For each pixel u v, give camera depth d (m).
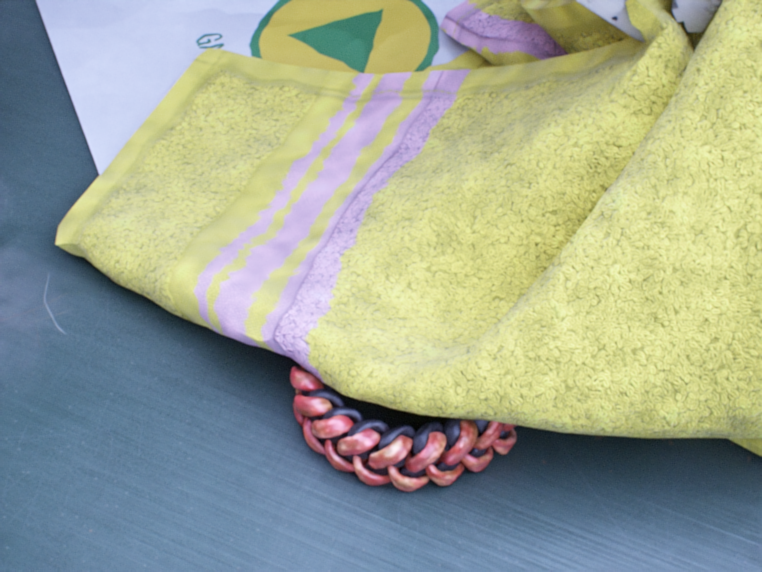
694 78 0.517
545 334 0.509
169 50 0.663
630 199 0.510
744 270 0.499
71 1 0.681
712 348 0.502
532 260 0.551
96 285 0.599
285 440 0.557
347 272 0.560
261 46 0.662
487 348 0.514
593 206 0.543
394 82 0.626
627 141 0.541
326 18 0.668
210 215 0.594
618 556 0.525
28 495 0.550
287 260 0.574
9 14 0.683
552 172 0.548
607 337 0.506
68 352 0.583
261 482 0.548
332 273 0.560
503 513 0.537
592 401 0.509
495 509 0.538
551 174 0.548
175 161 0.621
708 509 0.533
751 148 0.505
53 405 0.570
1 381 0.577
